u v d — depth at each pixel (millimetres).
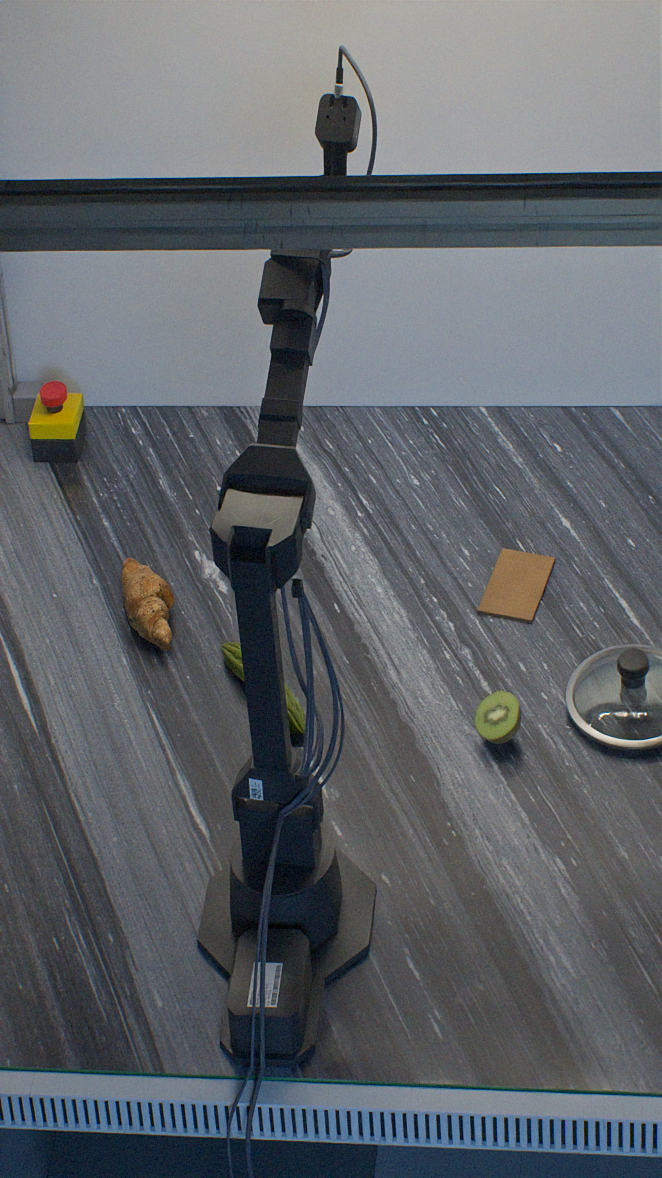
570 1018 2767
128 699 3216
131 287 3592
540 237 2212
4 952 2912
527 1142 2703
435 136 3418
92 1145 3237
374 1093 2718
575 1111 2677
